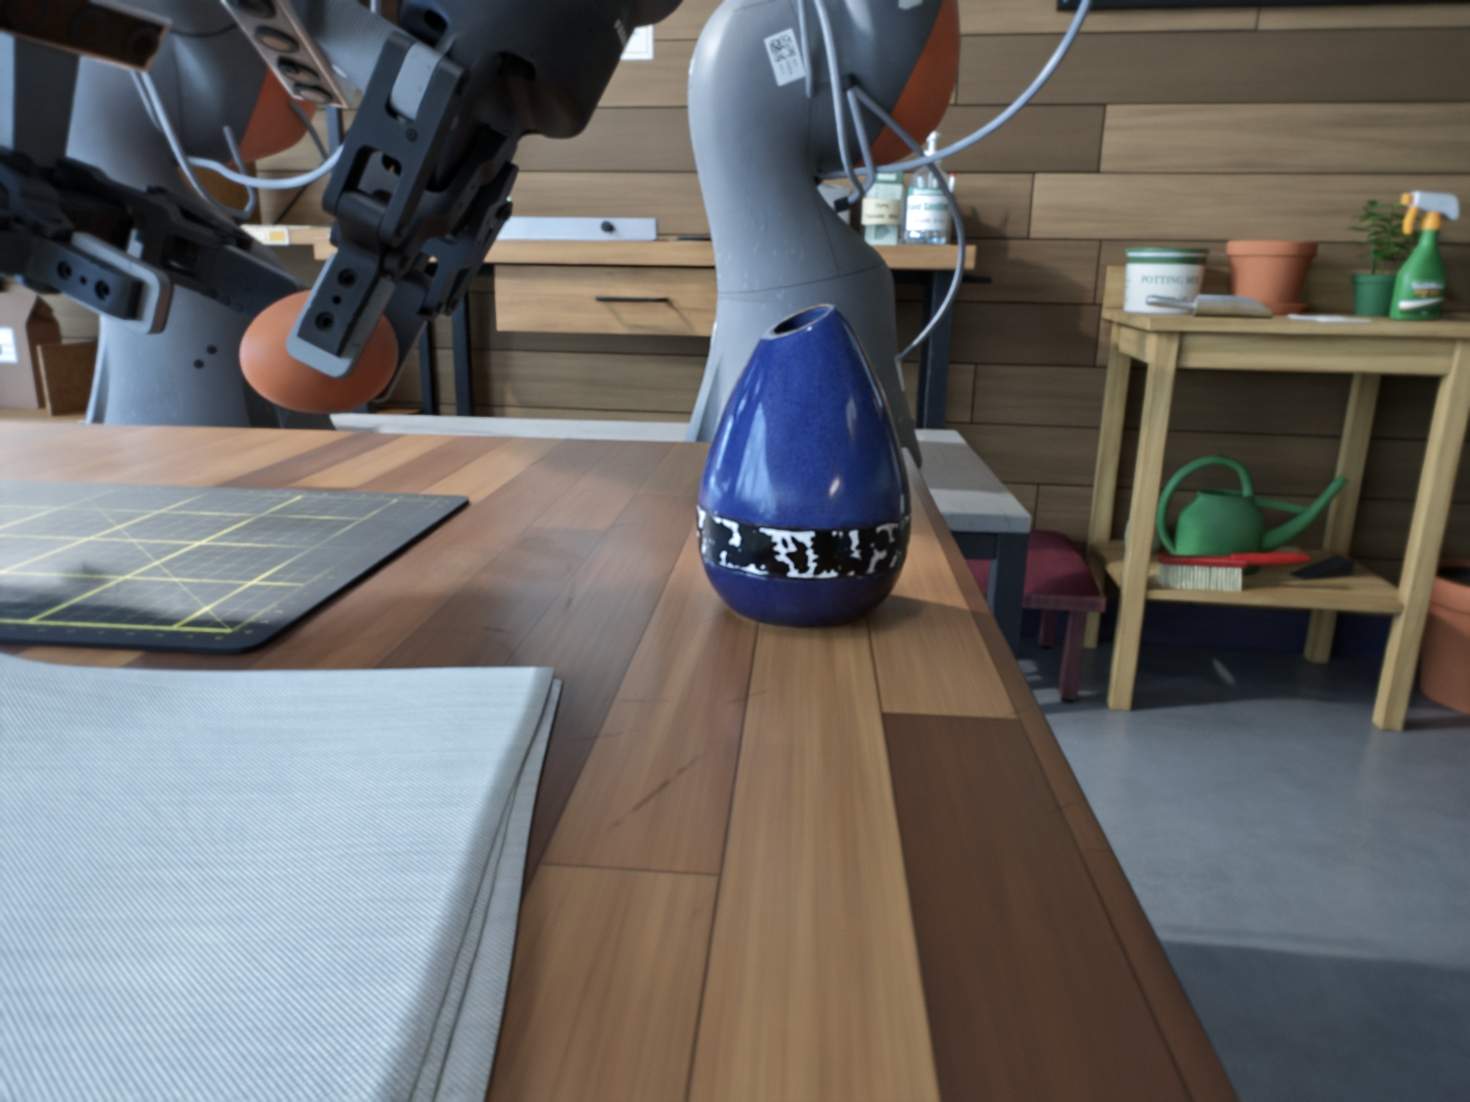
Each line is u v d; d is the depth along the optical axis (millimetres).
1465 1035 1220
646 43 2291
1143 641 2474
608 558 434
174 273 418
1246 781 1816
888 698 298
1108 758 1893
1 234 333
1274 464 2326
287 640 336
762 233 916
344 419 1254
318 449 666
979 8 2175
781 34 864
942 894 206
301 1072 151
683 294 1855
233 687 290
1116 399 2281
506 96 370
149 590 376
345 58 364
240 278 413
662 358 2475
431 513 494
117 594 371
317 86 400
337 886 196
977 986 180
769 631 351
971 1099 155
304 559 417
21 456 629
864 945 190
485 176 366
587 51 364
